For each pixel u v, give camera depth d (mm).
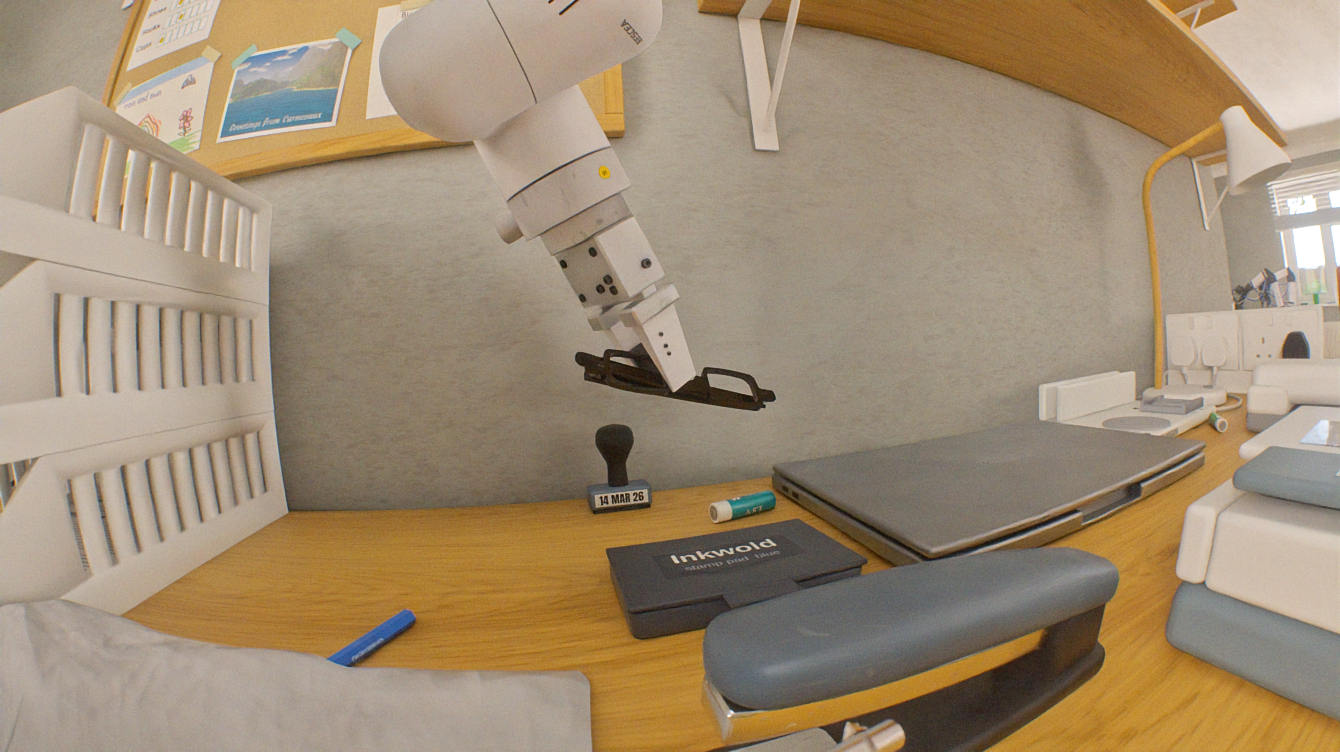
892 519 256
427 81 192
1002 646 111
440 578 264
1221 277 721
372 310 420
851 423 508
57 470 124
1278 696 52
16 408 99
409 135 407
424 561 288
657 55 469
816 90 503
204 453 263
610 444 385
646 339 327
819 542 250
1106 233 605
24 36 246
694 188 476
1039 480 274
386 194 421
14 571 78
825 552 236
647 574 230
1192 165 697
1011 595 104
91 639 91
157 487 207
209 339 280
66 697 55
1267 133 464
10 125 75
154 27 333
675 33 473
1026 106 572
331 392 412
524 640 200
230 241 306
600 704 154
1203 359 514
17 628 58
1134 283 621
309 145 387
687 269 475
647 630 199
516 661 182
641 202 467
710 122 480
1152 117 578
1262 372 279
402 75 189
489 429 441
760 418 488
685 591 209
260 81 376
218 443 283
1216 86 409
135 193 187
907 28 487
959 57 536
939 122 536
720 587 210
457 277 435
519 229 324
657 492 441
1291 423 114
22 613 67
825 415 502
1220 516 95
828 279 503
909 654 93
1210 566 95
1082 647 116
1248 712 57
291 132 388
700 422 477
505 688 145
